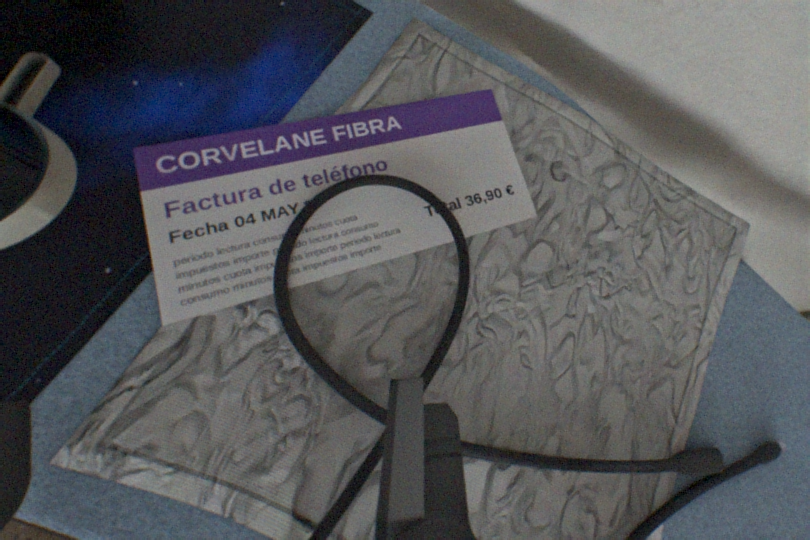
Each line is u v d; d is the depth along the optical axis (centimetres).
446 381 28.5
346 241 29.1
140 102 28.3
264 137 29.6
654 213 36.9
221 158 28.5
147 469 23.2
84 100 27.5
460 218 31.8
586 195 35.6
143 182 26.8
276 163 29.3
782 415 34.7
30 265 24.4
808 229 51.7
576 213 34.8
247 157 28.9
